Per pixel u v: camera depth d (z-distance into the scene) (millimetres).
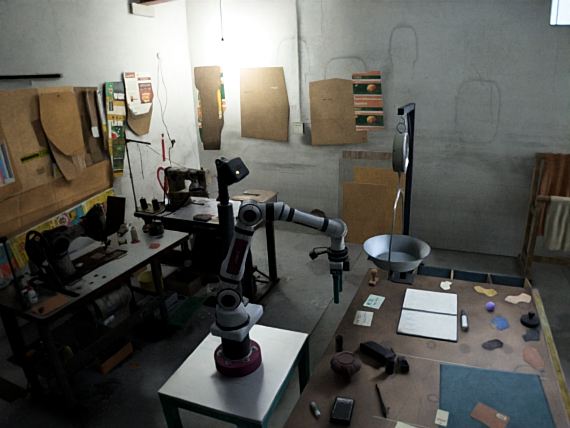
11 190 2708
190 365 1333
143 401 2181
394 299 1706
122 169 3723
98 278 2127
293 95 4248
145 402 2174
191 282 3340
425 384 1203
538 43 3246
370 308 1645
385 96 3901
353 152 4200
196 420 2057
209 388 1226
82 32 3153
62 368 1984
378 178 4156
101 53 3373
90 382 2314
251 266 3059
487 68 3473
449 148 3835
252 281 3095
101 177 3523
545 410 1058
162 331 2785
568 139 3400
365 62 3863
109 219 3600
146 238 2697
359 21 3751
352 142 4173
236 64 4371
